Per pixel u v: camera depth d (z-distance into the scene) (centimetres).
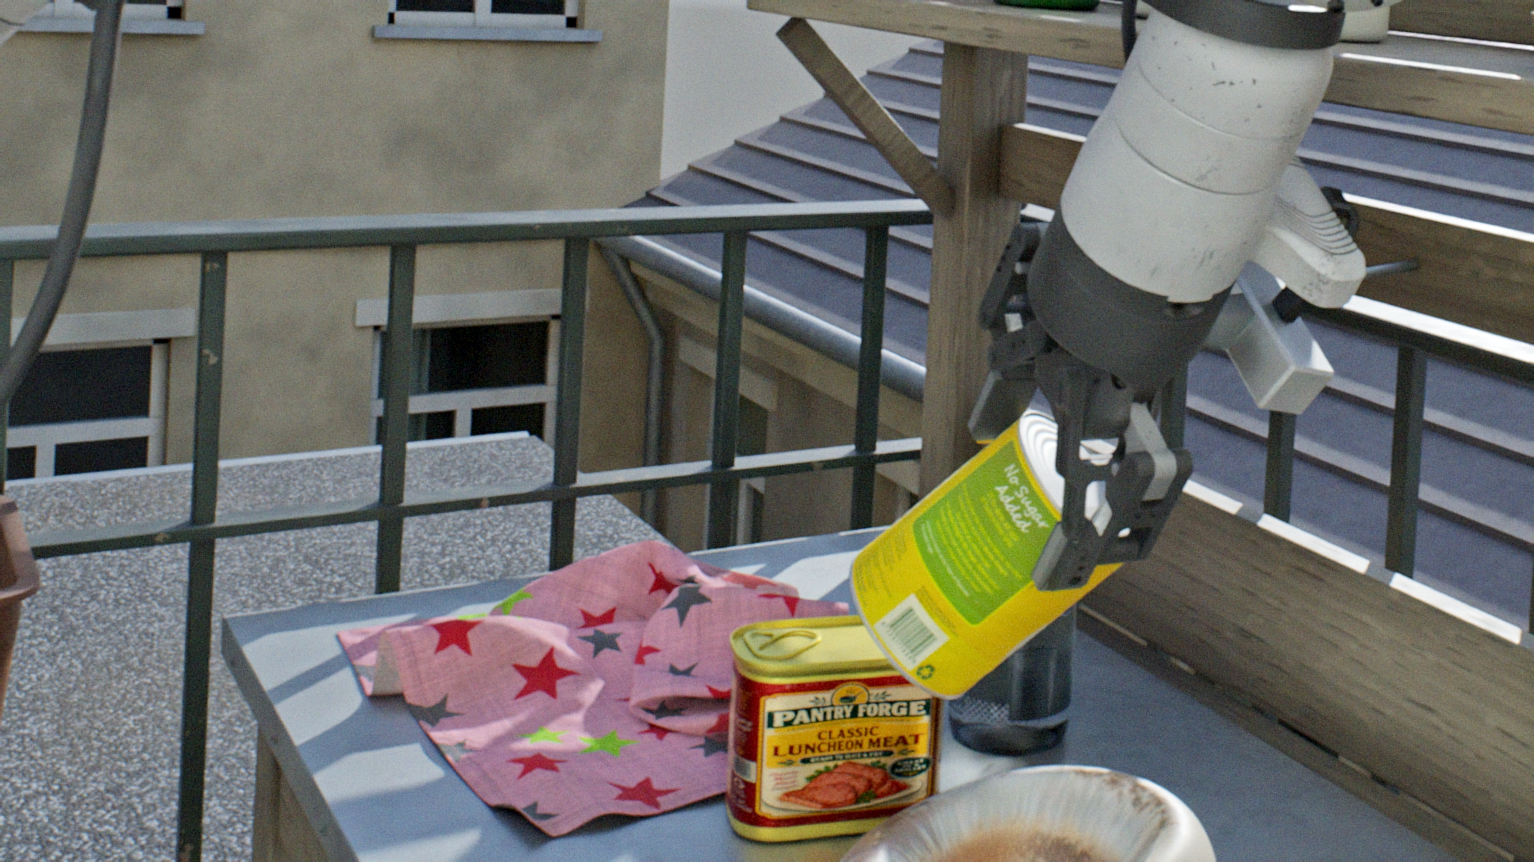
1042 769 87.9
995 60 132.9
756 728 89.0
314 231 116.5
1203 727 105.3
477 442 443.6
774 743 88.9
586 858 86.9
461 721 100.2
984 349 133.8
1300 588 105.5
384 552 121.4
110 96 42.5
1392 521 109.2
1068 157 126.4
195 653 115.8
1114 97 72.1
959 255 132.7
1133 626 118.4
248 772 272.8
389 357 121.0
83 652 310.7
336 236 117.2
